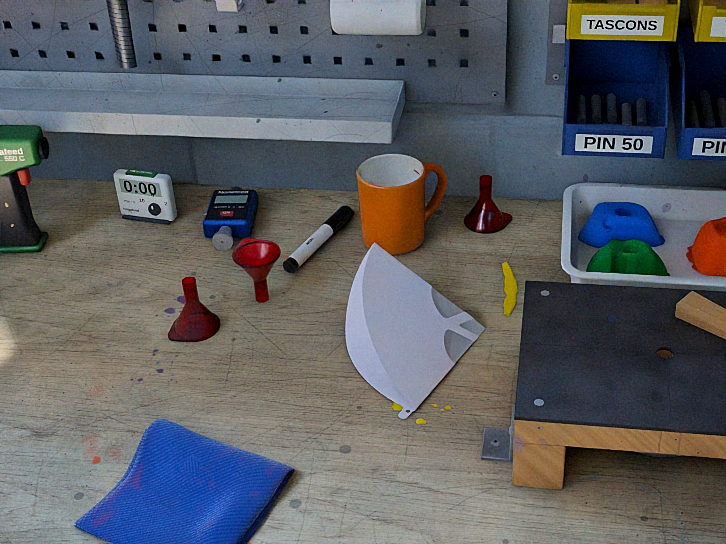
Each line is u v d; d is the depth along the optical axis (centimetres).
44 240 135.0
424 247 130.3
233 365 114.2
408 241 128.2
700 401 93.6
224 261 130.1
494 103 134.1
